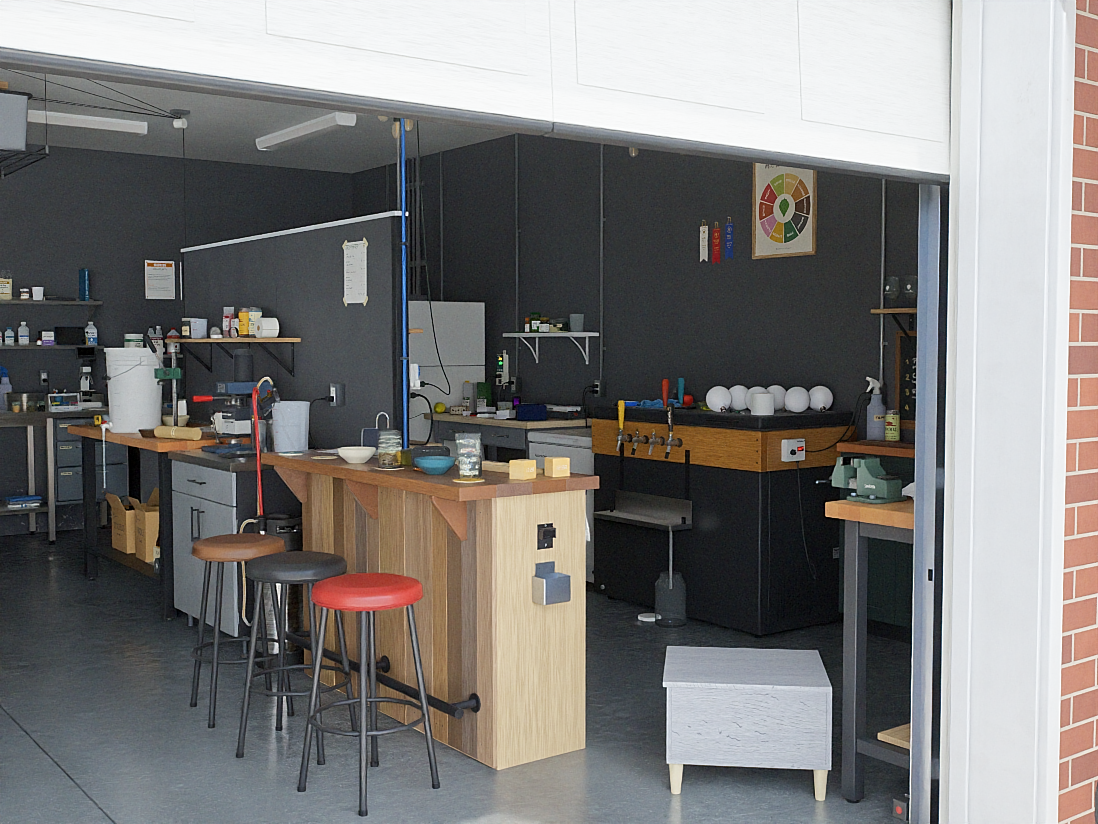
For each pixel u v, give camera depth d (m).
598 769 3.908
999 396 2.843
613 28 2.310
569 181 7.804
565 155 7.828
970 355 2.890
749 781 3.799
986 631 2.892
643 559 6.197
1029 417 2.783
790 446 5.572
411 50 2.045
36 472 8.673
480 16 2.129
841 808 3.578
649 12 2.365
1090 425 2.889
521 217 8.243
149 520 6.516
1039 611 2.786
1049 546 2.768
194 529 5.597
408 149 8.935
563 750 4.059
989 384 2.864
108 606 6.346
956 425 2.927
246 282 6.624
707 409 6.081
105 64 1.745
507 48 2.162
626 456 6.270
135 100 7.129
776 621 5.629
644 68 2.355
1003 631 2.856
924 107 2.879
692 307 6.927
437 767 3.928
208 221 9.463
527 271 8.208
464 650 4.007
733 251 6.651
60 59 1.707
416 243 9.273
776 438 5.566
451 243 8.967
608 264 7.517
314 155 9.214
